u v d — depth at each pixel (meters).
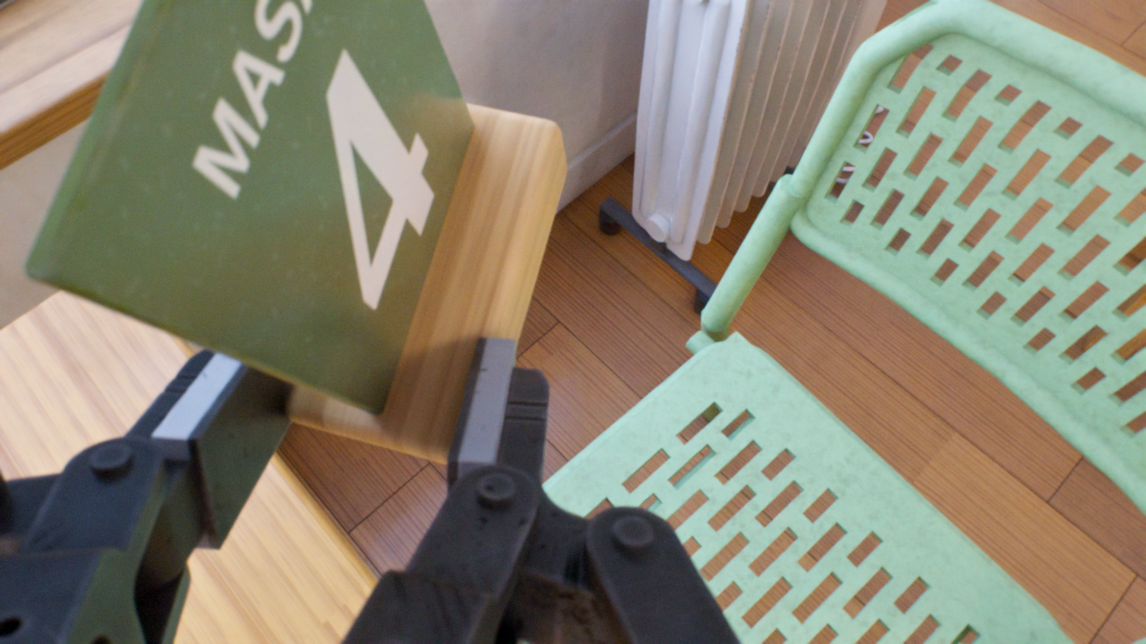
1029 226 1.292
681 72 0.899
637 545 0.097
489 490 0.103
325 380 0.115
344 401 0.125
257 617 0.322
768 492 0.646
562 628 0.103
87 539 0.093
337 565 0.331
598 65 1.137
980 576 0.609
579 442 1.135
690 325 1.220
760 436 0.667
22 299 0.709
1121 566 1.039
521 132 0.154
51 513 0.097
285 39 0.084
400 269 0.134
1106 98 0.437
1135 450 0.533
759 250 0.666
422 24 0.118
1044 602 1.020
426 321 0.146
